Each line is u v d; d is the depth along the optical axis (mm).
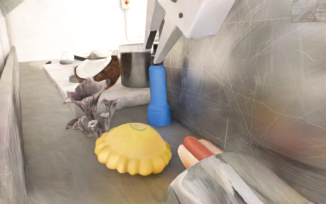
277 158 298
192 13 261
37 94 787
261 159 321
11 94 351
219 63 366
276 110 289
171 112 523
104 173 339
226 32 343
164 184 311
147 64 657
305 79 253
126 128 341
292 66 263
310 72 247
